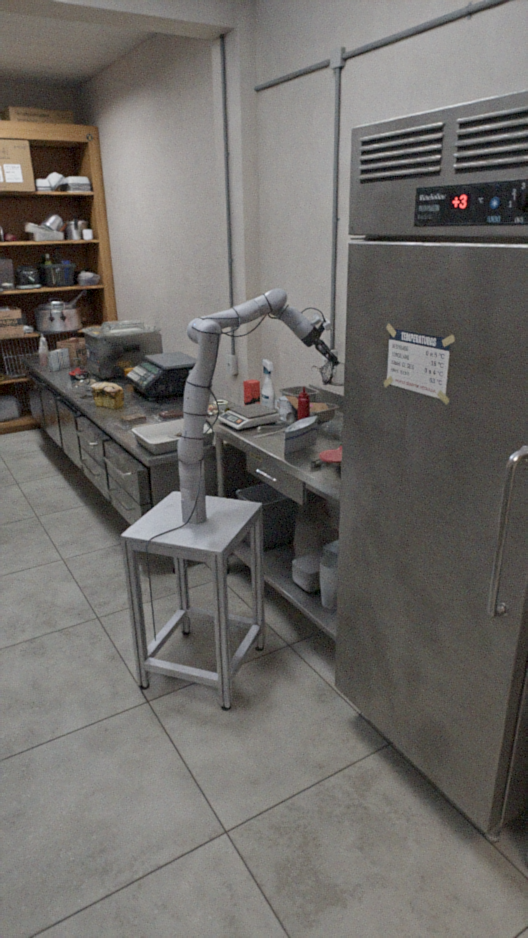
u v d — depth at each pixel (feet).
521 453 4.346
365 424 5.918
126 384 13.739
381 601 6.274
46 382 15.632
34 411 16.699
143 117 14.540
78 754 7.205
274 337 11.531
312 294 10.243
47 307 18.139
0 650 9.017
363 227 5.400
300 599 8.812
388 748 7.200
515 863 5.883
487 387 4.593
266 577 9.412
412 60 7.531
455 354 4.792
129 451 10.682
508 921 5.398
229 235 11.454
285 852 6.031
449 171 4.502
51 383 14.798
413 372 5.221
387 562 6.059
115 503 11.330
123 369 14.959
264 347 11.916
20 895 5.690
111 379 14.933
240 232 11.184
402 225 5.003
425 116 4.587
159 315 16.173
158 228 15.094
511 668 4.954
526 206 4.031
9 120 16.408
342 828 6.259
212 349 6.858
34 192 16.921
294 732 7.454
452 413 4.941
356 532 6.405
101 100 16.621
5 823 6.385
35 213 18.435
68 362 16.313
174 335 15.585
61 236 17.678
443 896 5.608
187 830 6.271
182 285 14.568
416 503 5.523
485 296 4.445
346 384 6.046
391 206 5.064
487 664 5.171
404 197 4.924
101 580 10.758
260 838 6.174
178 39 12.365
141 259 16.463
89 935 5.357
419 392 5.211
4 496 14.240
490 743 5.332
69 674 8.502
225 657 7.481
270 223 10.881
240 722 7.620
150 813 6.461
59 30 12.820
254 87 10.346
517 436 4.453
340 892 5.660
